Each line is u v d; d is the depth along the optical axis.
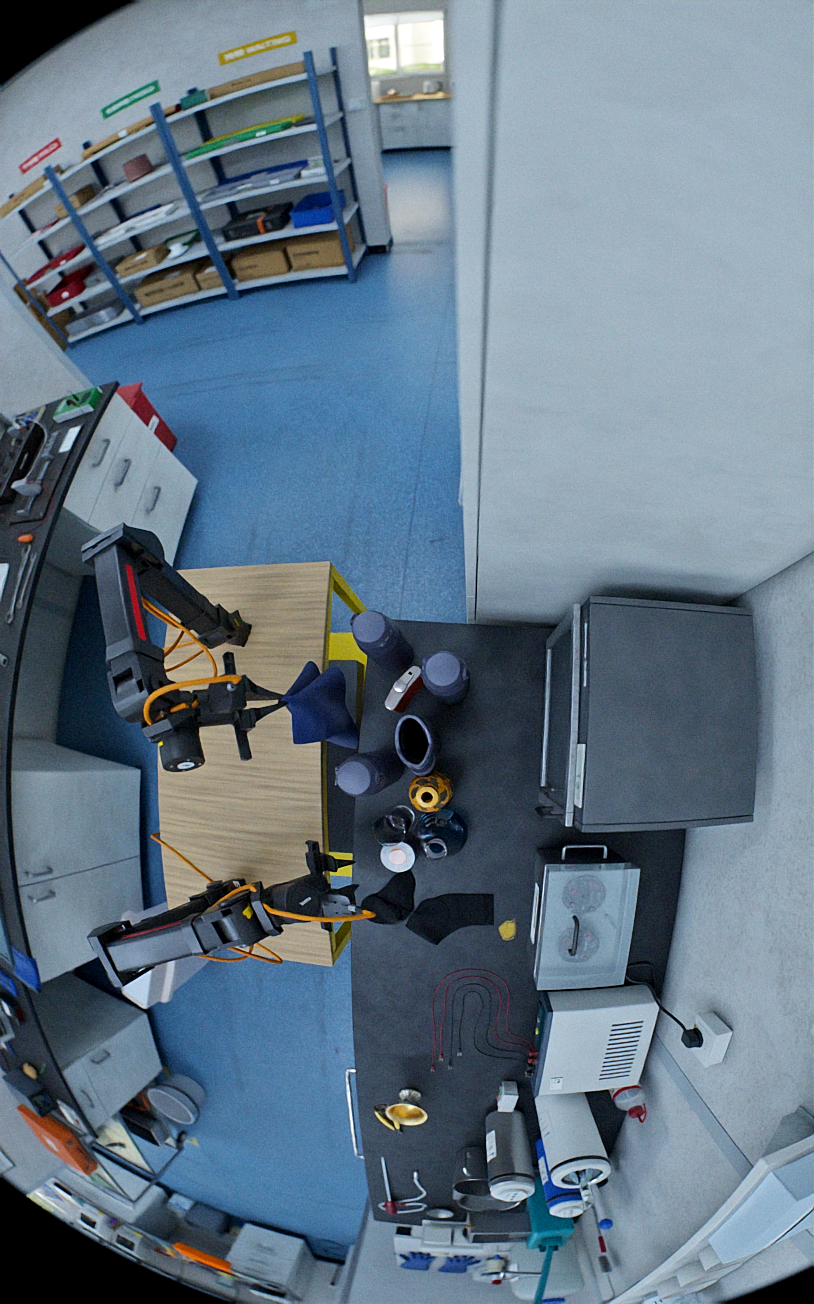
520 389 0.330
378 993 0.770
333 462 1.974
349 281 2.352
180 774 0.852
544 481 0.467
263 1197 0.844
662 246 0.182
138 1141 0.870
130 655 0.475
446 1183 0.566
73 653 1.735
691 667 0.621
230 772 0.858
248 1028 1.331
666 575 0.701
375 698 0.932
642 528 0.552
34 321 1.017
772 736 0.627
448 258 2.420
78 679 1.705
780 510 0.457
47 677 1.592
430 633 0.966
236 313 2.300
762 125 0.080
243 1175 0.924
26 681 1.445
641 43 0.051
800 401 0.283
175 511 1.719
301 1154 1.072
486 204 0.171
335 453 1.987
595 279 0.217
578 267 0.210
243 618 0.939
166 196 1.537
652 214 0.161
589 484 0.464
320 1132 1.150
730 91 0.066
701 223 0.159
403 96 2.347
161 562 0.603
